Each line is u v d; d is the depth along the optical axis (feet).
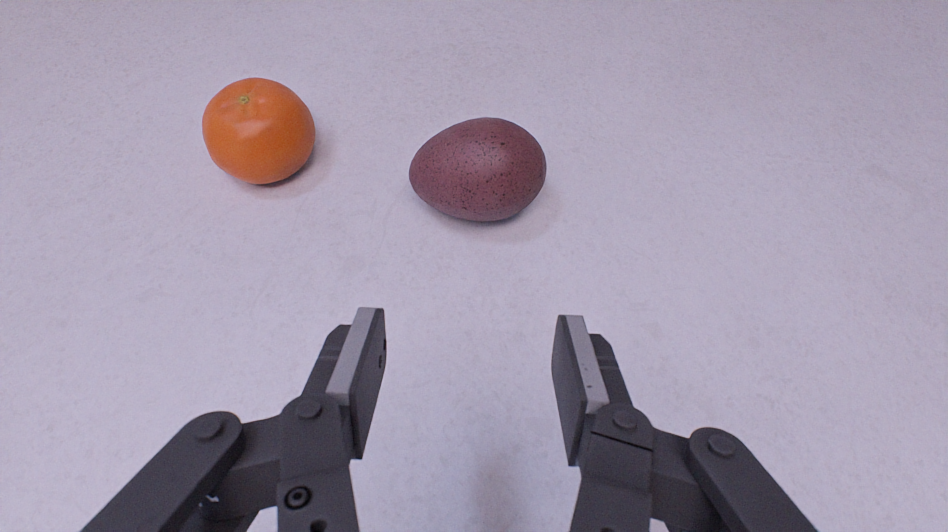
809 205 1.044
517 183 0.862
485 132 0.856
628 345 0.870
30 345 0.839
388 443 0.775
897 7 1.439
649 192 1.050
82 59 1.219
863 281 0.951
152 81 1.184
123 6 1.335
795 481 0.762
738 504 0.290
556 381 0.468
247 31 1.292
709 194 1.051
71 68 1.201
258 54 1.245
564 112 1.167
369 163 1.069
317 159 1.071
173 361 0.832
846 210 1.040
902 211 1.043
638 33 1.333
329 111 1.147
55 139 1.081
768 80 1.249
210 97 1.161
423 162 0.887
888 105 1.215
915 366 0.864
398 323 0.880
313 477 0.277
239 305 0.889
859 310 0.918
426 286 0.919
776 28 1.364
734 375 0.847
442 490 0.742
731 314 0.907
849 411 0.820
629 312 0.903
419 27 1.319
